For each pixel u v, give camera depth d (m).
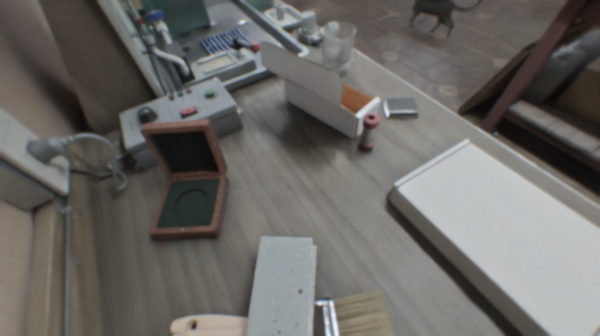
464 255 0.297
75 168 0.405
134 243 0.377
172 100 0.485
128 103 0.515
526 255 0.288
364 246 0.348
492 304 0.295
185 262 0.353
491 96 1.622
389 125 0.485
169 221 0.370
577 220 0.308
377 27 2.400
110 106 0.502
